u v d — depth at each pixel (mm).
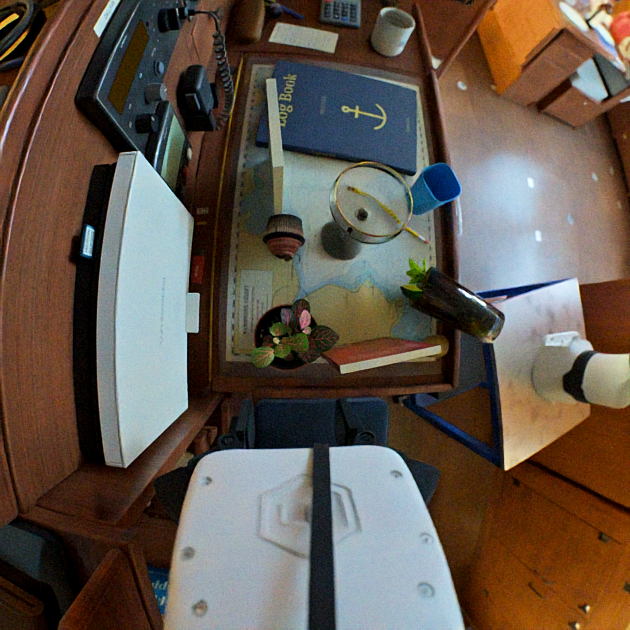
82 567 103
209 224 465
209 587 61
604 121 1743
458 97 1481
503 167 1493
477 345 1061
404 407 1343
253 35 459
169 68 276
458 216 531
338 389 457
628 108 1463
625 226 1680
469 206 1439
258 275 472
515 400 588
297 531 84
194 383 452
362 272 494
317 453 125
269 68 490
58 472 143
